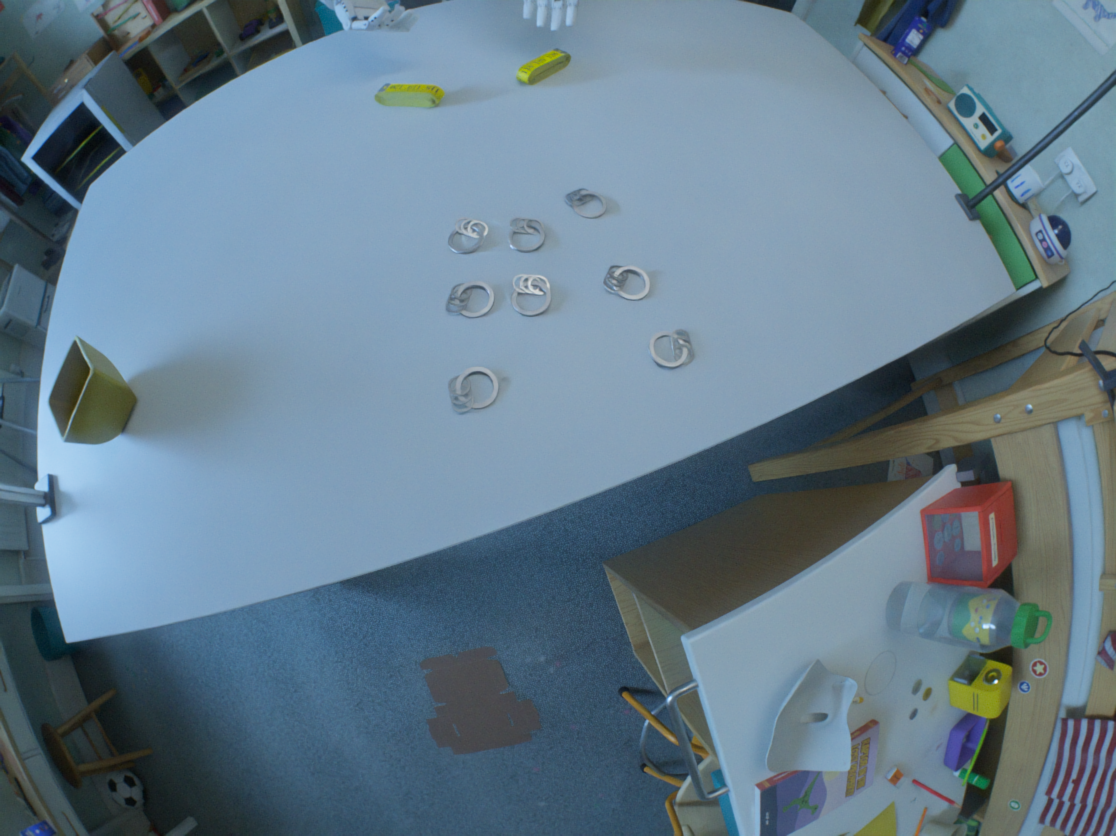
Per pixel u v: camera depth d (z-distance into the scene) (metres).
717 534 0.823
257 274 0.335
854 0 0.678
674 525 1.104
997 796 0.220
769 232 0.380
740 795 0.327
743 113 0.428
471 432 0.317
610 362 0.336
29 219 0.749
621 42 0.450
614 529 1.093
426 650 0.990
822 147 0.431
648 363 0.338
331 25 1.161
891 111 0.505
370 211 0.355
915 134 0.498
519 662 1.001
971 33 0.373
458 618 1.016
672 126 0.406
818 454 0.815
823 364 0.351
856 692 0.359
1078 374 0.206
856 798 0.319
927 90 0.496
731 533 0.780
